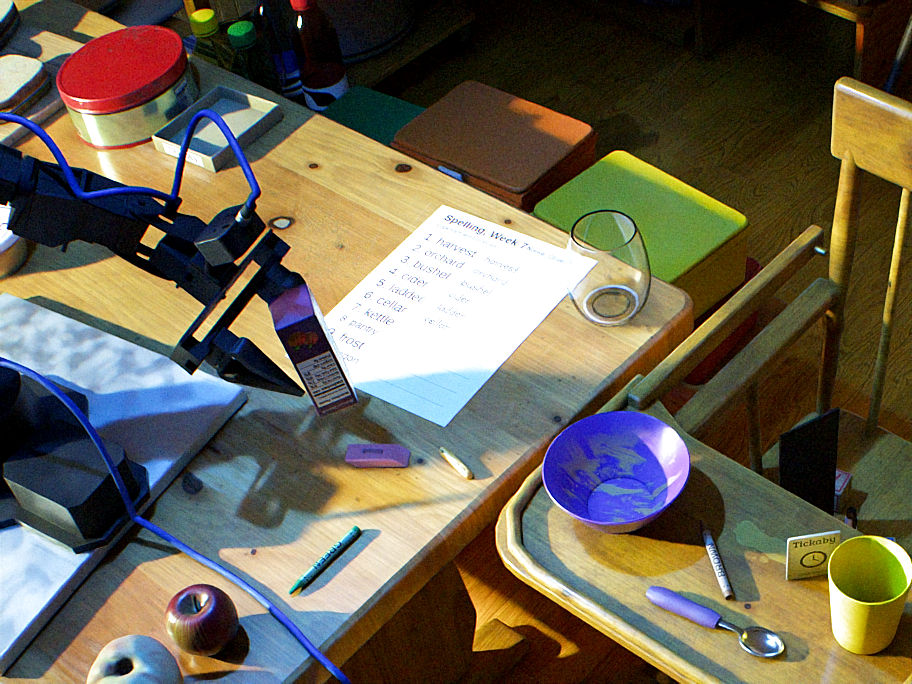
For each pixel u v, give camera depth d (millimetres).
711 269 1656
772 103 2865
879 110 1275
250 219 1081
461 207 1520
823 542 1192
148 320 1426
